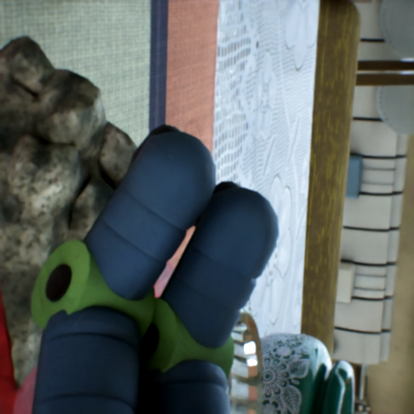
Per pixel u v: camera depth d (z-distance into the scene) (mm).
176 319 132
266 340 571
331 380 546
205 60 429
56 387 119
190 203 127
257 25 529
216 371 133
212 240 132
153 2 357
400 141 1794
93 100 179
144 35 351
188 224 130
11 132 178
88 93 179
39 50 183
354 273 1872
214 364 136
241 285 133
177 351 130
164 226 127
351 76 847
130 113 345
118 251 127
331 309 893
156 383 130
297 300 758
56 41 281
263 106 566
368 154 1793
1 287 172
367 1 838
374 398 2042
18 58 180
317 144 862
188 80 408
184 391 128
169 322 132
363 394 1972
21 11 259
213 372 132
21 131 179
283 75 606
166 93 382
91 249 128
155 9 360
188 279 133
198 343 134
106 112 323
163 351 131
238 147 513
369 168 1796
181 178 126
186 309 132
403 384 2007
